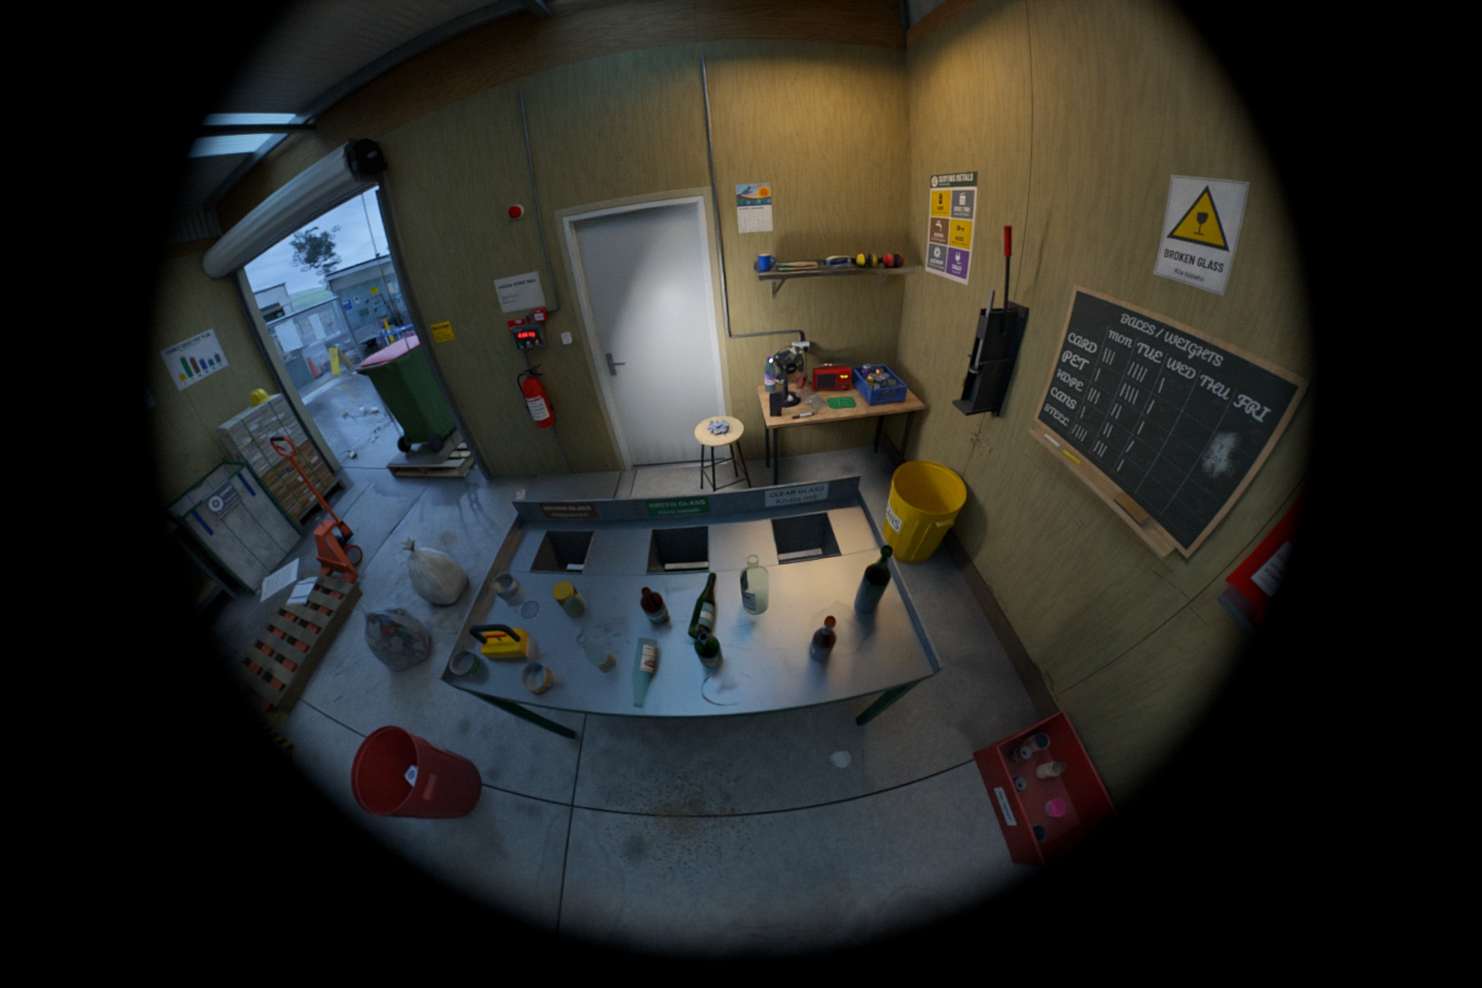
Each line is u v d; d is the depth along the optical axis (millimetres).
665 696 672
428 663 1209
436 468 2859
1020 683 996
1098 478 821
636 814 761
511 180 1715
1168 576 504
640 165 1765
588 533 1200
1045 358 1088
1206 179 354
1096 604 749
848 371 2205
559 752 955
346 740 666
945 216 1602
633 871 543
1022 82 840
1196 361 477
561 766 899
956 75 1170
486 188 1713
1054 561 996
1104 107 572
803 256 2077
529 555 1082
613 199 1842
